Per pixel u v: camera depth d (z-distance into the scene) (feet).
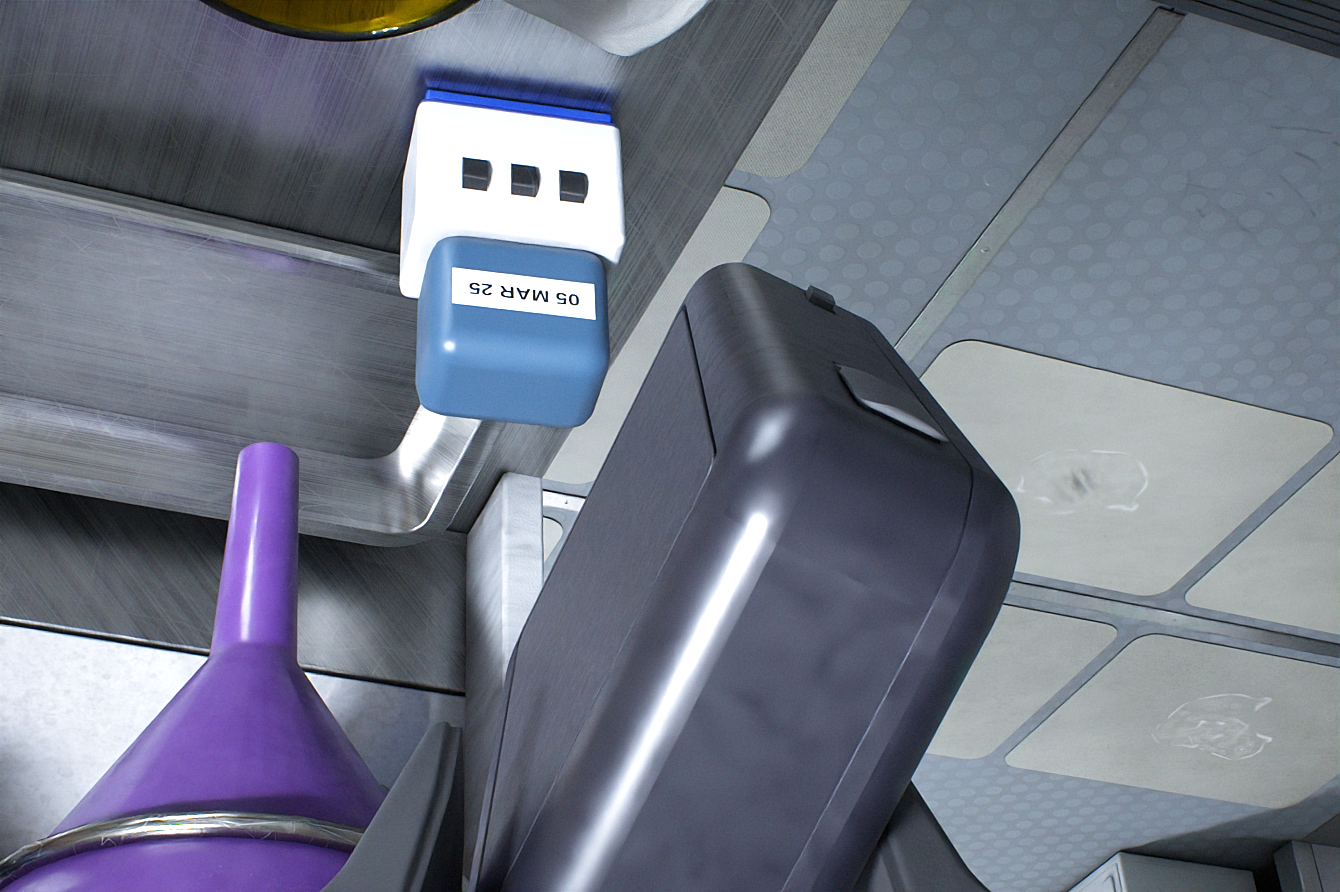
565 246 1.683
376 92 1.743
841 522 0.530
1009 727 9.186
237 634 1.741
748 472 0.532
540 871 0.552
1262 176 6.441
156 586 2.081
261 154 1.794
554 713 0.639
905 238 6.587
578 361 1.609
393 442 2.110
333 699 2.091
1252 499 7.850
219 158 1.795
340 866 1.473
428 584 2.209
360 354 1.995
